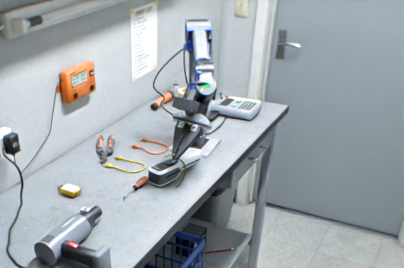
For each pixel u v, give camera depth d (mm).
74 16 1668
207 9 2583
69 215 1516
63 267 1307
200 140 1857
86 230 1374
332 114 2800
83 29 1774
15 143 1546
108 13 1873
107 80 1989
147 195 1603
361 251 2857
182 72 2538
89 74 1819
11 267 1313
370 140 2764
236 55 2834
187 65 2564
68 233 1324
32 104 1656
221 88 2980
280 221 3132
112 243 1390
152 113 2186
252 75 2832
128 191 1627
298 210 3209
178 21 2353
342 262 2778
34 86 1640
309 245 2916
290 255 2842
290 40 2719
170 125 2070
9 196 1620
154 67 2276
